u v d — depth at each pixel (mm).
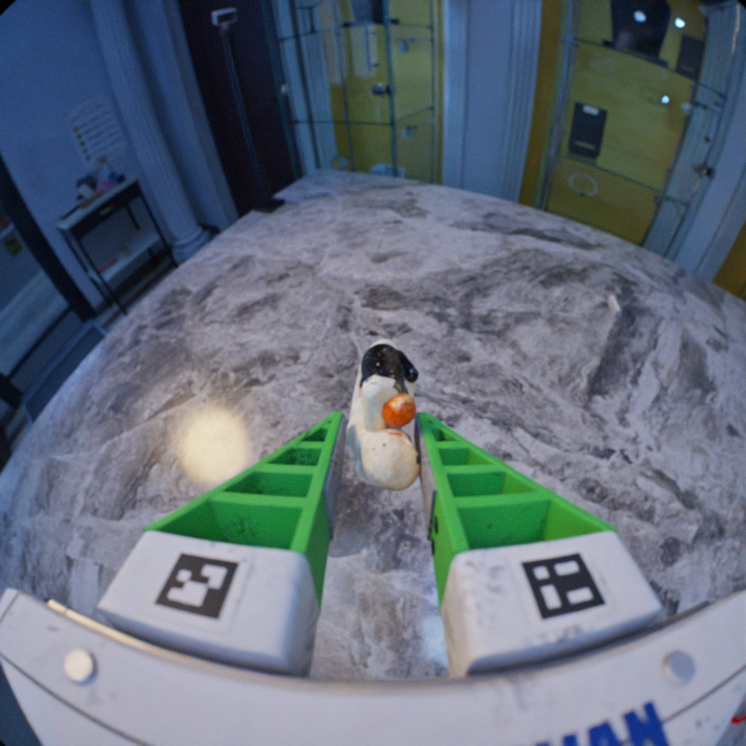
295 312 527
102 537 324
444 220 667
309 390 439
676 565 259
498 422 393
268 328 511
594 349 447
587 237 625
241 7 981
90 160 1445
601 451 357
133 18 997
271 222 717
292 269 597
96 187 1530
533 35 662
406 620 276
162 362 489
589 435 371
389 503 348
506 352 454
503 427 389
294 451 104
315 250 628
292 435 402
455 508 73
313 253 622
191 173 2042
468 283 542
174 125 1712
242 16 1029
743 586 212
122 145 1591
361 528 334
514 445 374
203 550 58
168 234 2312
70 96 1064
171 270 2225
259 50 1193
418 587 294
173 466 384
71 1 568
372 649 261
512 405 405
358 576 305
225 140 1806
